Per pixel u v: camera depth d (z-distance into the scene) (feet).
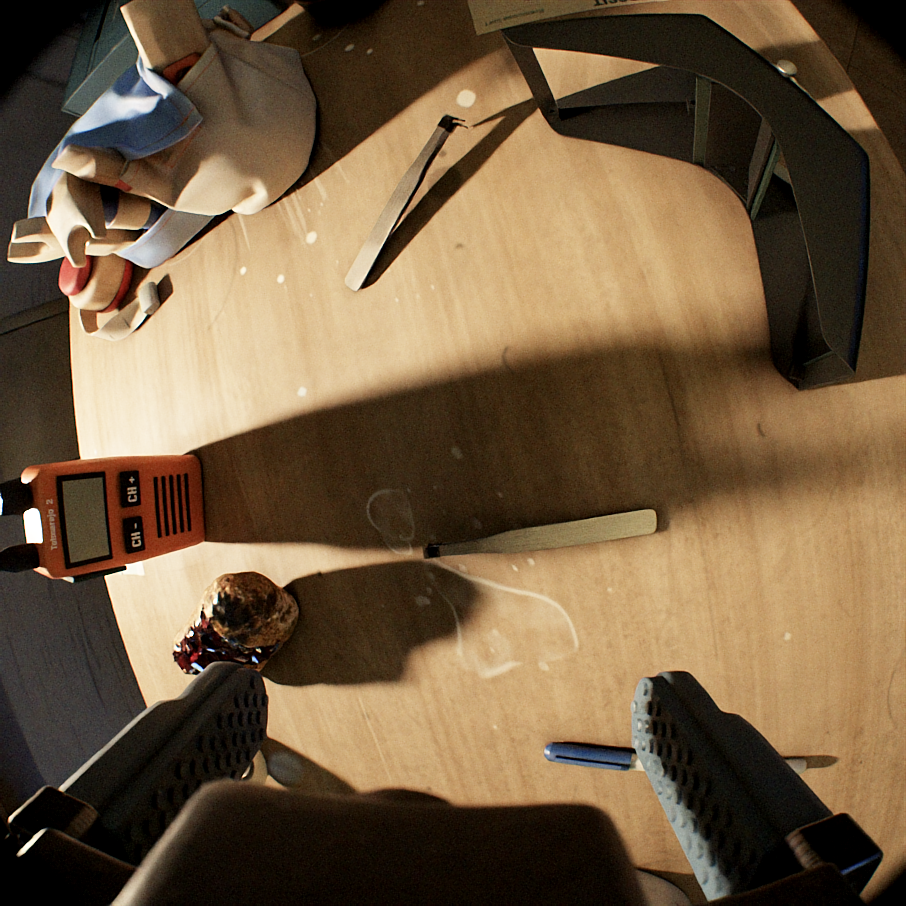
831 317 0.443
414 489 0.900
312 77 0.933
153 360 1.110
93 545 0.771
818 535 0.689
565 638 0.830
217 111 0.699
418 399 0.888
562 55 0.586
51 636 4.135
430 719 0.920
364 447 0.926
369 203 0.899
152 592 1.162
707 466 0.745
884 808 0.623
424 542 0.900
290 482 0.984
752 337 0.709
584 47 0.500
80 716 4.115
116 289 1.088
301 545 0.985
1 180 3.896
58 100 4.585
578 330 0.796
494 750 0.882
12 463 2.020
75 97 0.867
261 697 0.322
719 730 0.230
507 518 0.850
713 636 0.751
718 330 0.726
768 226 0.674
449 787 0.919
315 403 0.955
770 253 0.678
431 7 0.832
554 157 0.785
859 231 0.420
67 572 0.716
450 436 0.873
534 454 0.830
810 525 0.693
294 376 0.968
